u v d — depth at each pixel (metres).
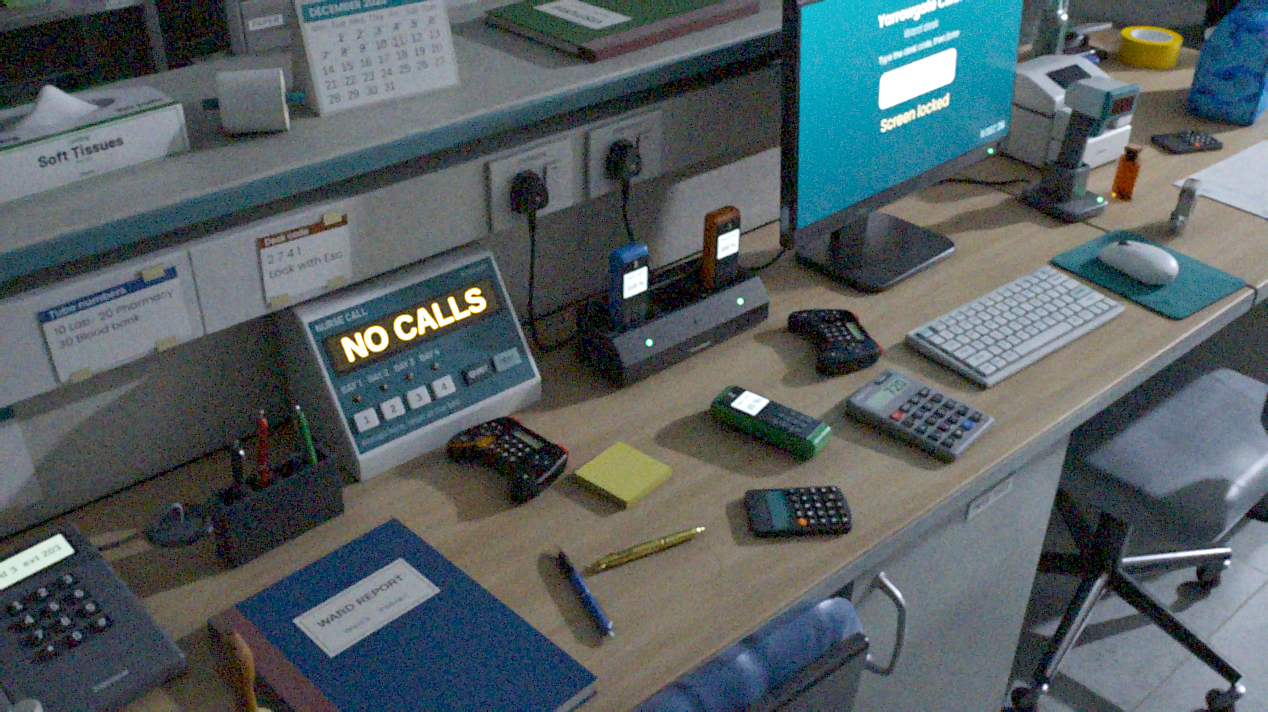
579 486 1.323
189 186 1.158
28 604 1.088
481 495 1.309
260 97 1.230
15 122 1.169
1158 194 1.967
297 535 1.247
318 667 1.075
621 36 1.494
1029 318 1.598
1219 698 1.986
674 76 1.496
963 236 1.835
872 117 1.576
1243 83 2.169
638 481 1.315
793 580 1.203
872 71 1.544
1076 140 1.852
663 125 1.553
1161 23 5.145
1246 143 2.149
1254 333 2.233
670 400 1.463
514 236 1.534
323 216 1.273
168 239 1.206
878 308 1.652
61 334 1.138
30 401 1.202
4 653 1.053
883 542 1.260
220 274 1.223
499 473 1.341
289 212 1.260
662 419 1.430
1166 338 1.594
